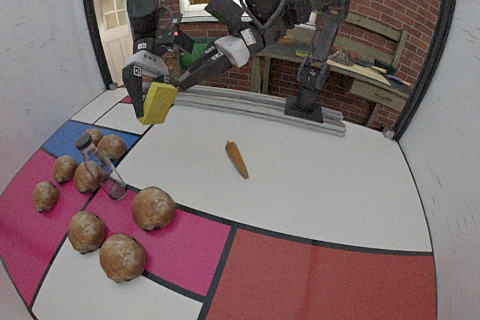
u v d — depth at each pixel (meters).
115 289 0.254
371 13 0.920
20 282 0.181
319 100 1.690
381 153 0.530
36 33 0.343
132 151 0.518
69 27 0.488
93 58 0.705
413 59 0.981
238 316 0.244
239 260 0.319
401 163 0.497
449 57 0.253
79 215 0.299
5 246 0.225
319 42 0.461
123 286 0.262
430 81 0.365
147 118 0.308
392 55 1.071
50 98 0.542
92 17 0.559
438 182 0.325
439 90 0.331
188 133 0.576
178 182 0.444
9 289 0.138
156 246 0.330
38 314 0.151
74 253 0.286
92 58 0.700
